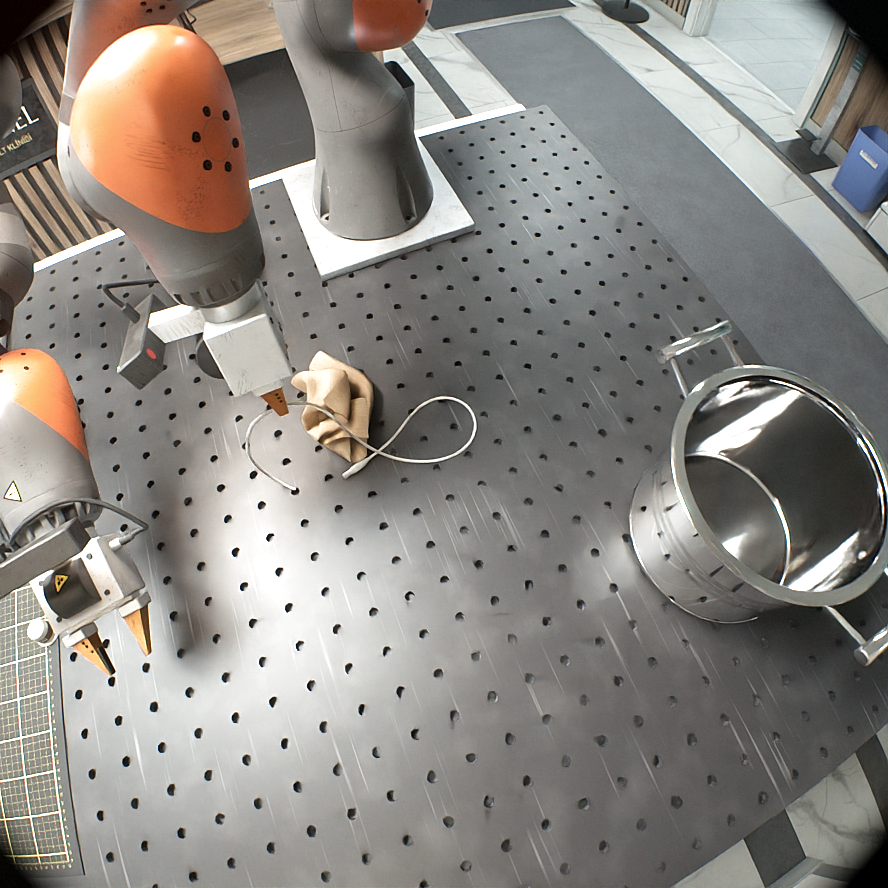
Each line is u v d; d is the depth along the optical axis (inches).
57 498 18.94
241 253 16.49
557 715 23.60
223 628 25.52
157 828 21.47
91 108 12.17
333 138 31.05
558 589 26.15
